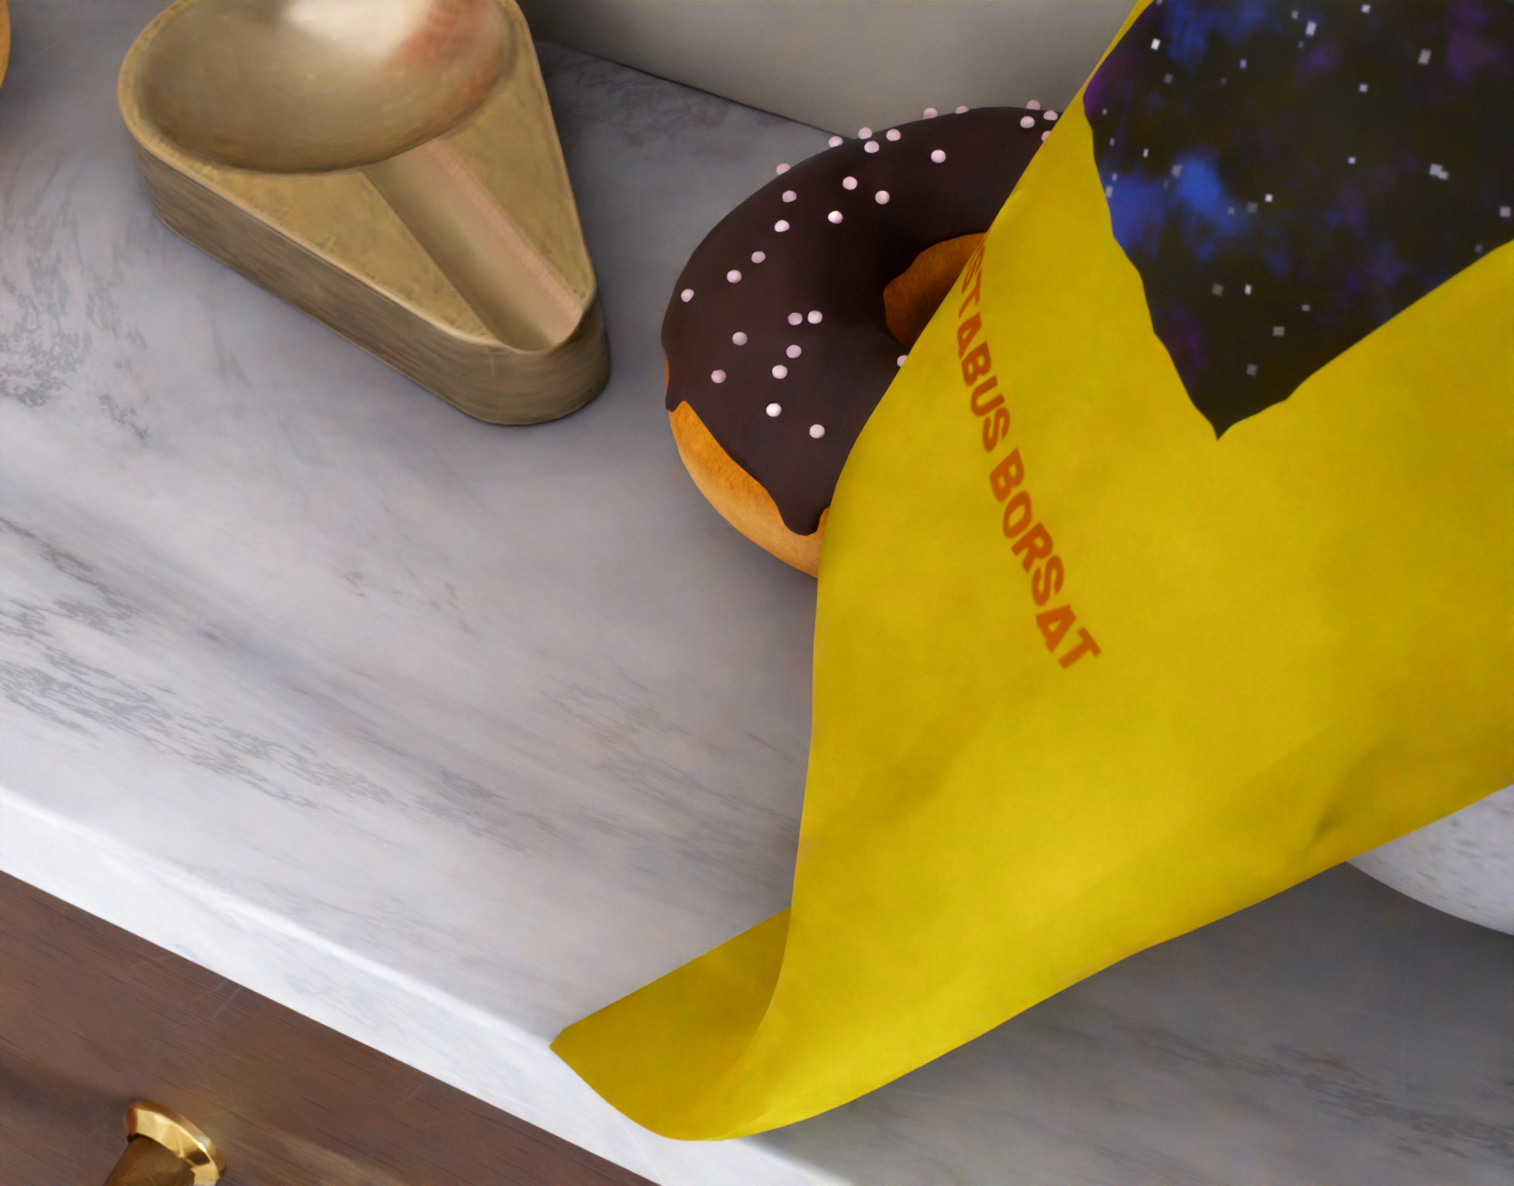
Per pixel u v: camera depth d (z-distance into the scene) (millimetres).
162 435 638
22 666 603
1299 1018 533
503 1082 555
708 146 680
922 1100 528
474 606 603
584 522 615
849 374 573
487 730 584
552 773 577
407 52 688
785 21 664
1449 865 459
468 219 643
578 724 584
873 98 665
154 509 625
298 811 576
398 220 640
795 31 664
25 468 635
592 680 590
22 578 617
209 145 668
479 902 560
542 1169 596
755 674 588
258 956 572
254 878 567
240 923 567
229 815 577
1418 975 536
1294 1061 528
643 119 687
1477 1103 520
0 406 646
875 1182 519
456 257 637
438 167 652
